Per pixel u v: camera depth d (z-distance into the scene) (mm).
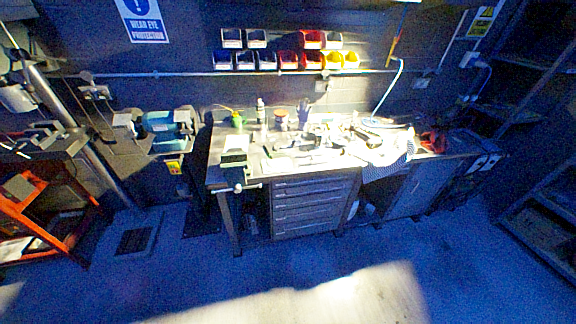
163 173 1772
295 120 1539
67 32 1064
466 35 1570
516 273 1646
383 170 1279
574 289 1571
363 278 1561
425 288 1526
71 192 1687
